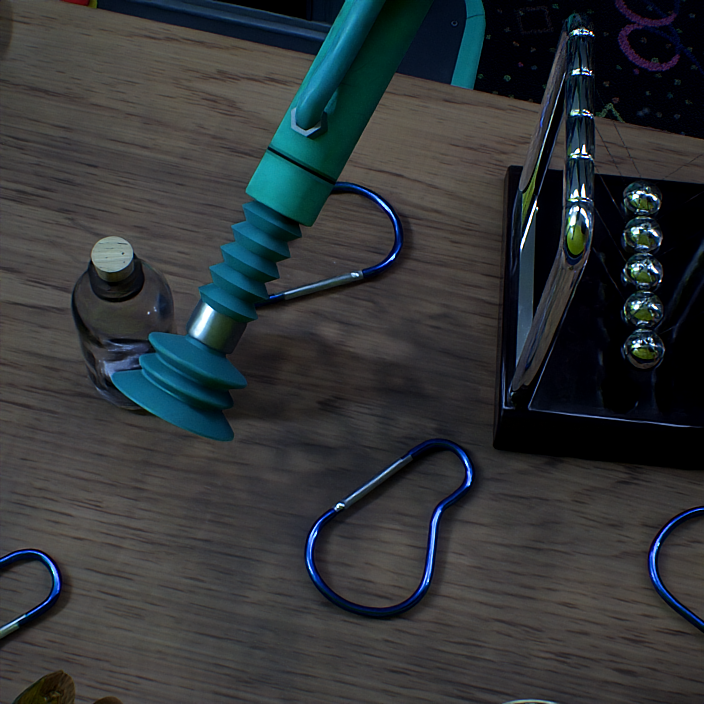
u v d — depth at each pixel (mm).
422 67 1450
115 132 655
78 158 647
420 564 567
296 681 543
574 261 475
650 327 571
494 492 582
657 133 668
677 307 603
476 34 1475
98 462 580
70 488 575
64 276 619
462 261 632
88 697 537
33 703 478
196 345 328
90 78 668
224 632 551
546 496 582
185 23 1462
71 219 632
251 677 543
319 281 617
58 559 561
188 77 671
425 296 623
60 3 688
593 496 583
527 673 549
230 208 639
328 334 612
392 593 561
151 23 685
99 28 682
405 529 573
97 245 509
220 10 1462
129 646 546
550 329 519
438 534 573
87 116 658
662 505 583
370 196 639
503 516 578
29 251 624
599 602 563
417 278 627
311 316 616
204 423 325
